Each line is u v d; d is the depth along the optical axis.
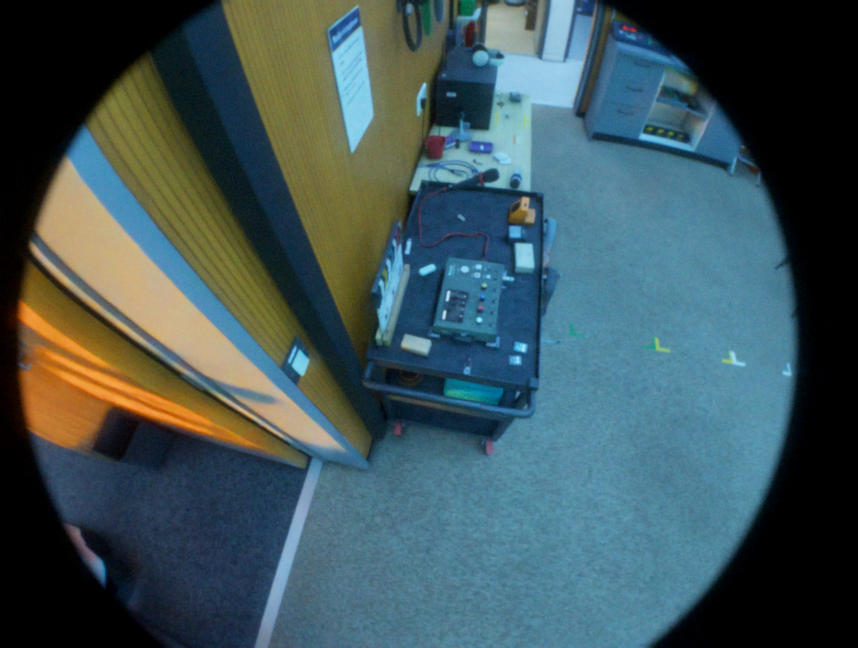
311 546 1.580
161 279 0.400
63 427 1.394
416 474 1.723
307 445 1.426
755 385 1.808
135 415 1.628
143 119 0.316
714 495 1.544
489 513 1.612
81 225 0.329
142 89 0.300
